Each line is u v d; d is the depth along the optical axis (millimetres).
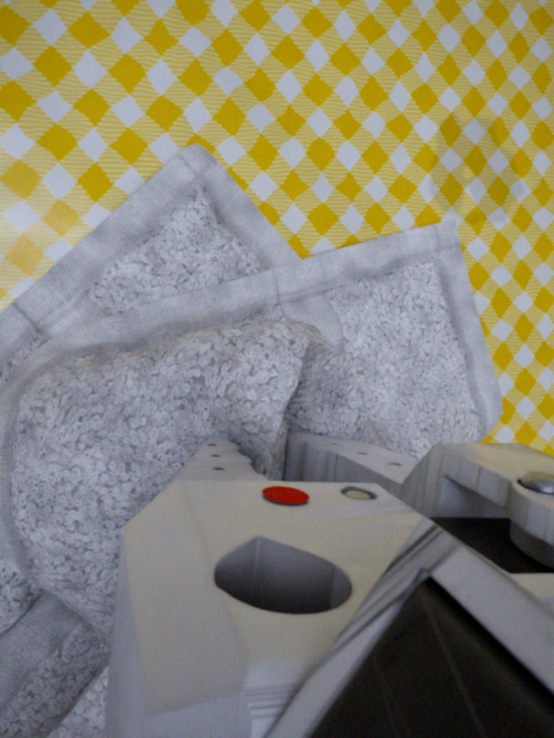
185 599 54
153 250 186
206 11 191
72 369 159
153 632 53
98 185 184
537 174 240
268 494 75
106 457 142
